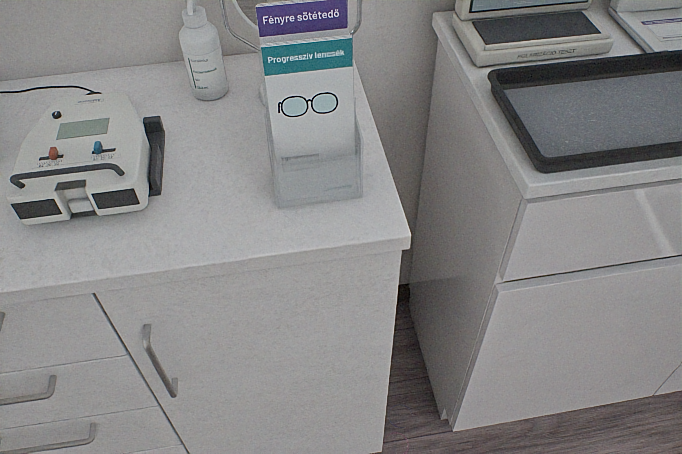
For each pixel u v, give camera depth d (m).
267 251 0.700
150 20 0.930
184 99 0.912
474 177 0.931
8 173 0.805
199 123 0.870
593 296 0.953
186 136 0.850
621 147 0.734
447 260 1.158
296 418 1.086
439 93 1.060
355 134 0.711
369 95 1.111
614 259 0.879
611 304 0.984
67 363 0.828
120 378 0.877
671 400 1.443
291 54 0.627
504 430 1.403
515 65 0.870
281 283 0.763
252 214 0.742
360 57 1.045
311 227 0.725
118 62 0.975
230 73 0.958
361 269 0.769
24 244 0.716
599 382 1.237
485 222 0.908
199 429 1.054
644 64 0.836
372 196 0.759
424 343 1.499
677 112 0.780
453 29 0.943
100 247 0.710
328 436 1.176
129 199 0.709
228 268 0.703
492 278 0.910
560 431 1.398
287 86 0.650
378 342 0.921
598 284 0.927
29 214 0.700
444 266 1.187
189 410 0.991
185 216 0.742
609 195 0.760
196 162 0.811
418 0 0.980
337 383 1.005
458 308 1.125
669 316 1.056
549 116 0.779
